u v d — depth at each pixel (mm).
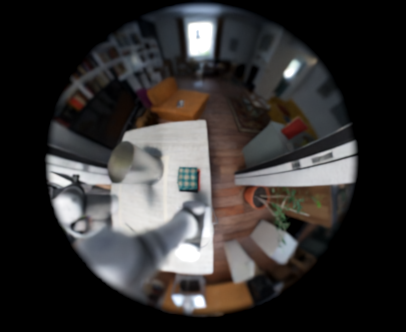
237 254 536
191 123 556
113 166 234
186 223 149
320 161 129
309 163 184
